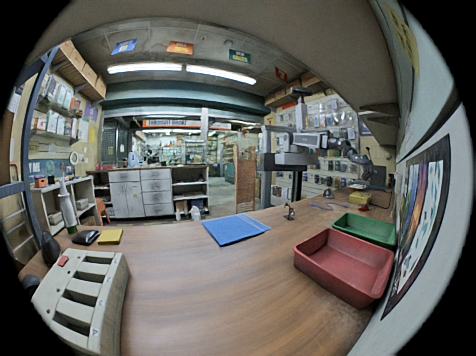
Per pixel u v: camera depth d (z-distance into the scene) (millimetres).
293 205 645
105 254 155
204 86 2320
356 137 1367
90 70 731
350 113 1359
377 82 203
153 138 6848
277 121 2872
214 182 6220
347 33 105
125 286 138
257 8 114
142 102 2081
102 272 112
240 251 307
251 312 137
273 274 221
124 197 1751
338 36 126
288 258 266
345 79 272
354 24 72
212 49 1344
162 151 6978
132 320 81
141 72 1530
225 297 169
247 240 357
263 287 189
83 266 99
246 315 132
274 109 2864
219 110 2814
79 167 1189
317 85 1626
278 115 2818
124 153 3440
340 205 574
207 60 1591
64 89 431
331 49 175
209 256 283
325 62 231
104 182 1897
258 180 3591
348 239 234
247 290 185
